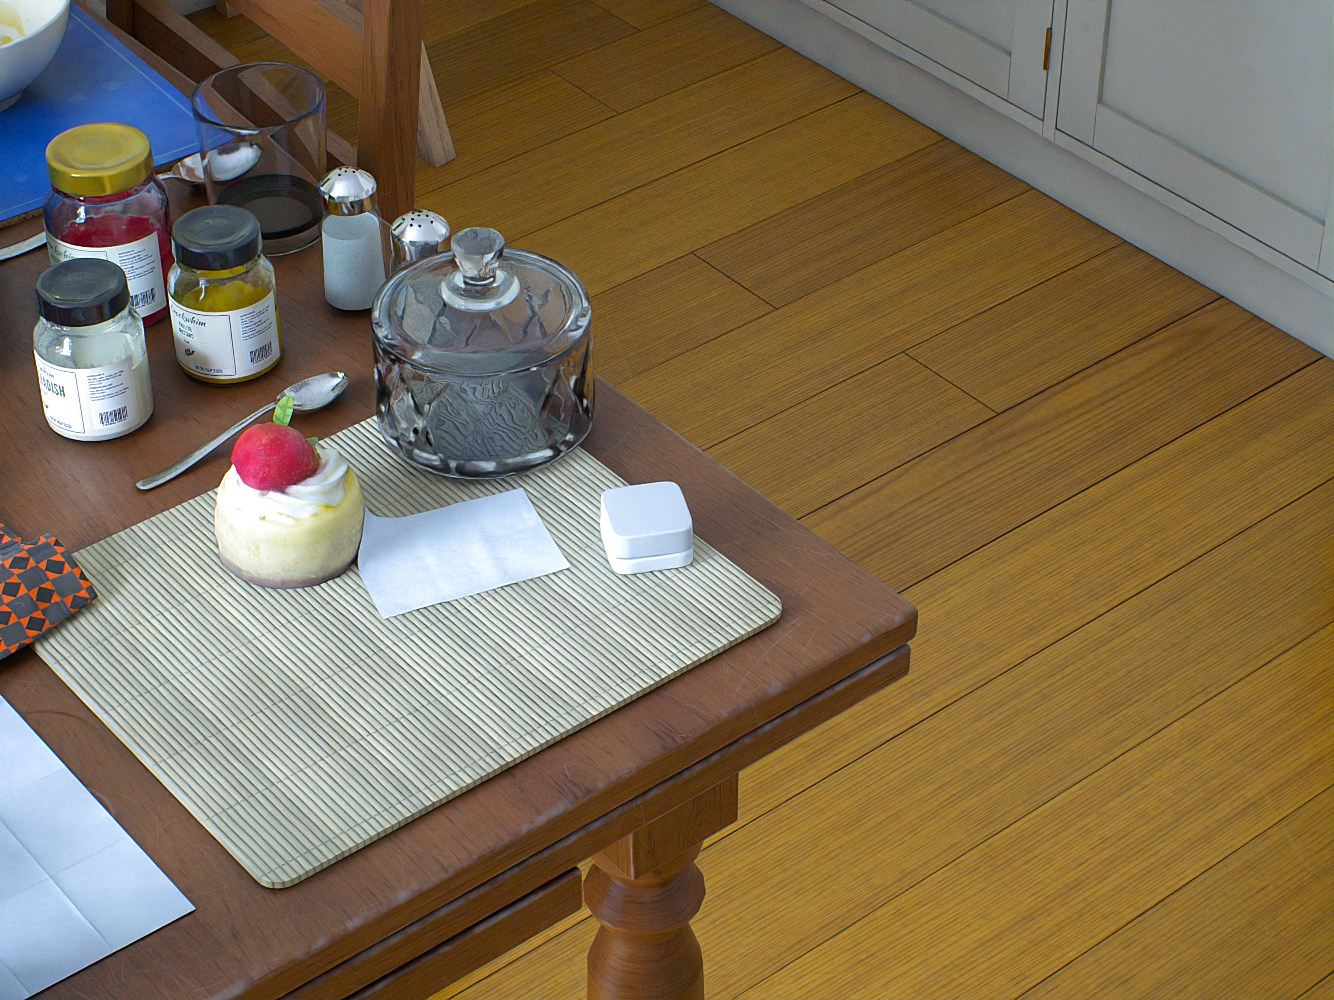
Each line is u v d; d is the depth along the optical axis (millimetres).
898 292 3003
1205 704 2486
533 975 2234
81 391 1514
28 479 1515
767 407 2839
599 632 1407
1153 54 2925
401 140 1806
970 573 2630
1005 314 2970
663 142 3249
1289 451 2780
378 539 1462
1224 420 2820
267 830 1297
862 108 3310
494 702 1366
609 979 1599
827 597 1436
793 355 2911
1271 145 2843
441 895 1287
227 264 1536
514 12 3499
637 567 1439
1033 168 3155
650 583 1437
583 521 1478
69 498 1502
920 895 2303
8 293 1658
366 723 1354
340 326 1630
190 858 1289
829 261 3051
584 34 3454
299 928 1255
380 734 1348
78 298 1495
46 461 1528
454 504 1488
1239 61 2831
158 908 1263
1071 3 2981
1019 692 2499
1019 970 2237
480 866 1296
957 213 3127
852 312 2973
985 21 3114
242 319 1554
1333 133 2769
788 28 3410
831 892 2306
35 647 1399
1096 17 2959
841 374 2884
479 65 3393
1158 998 2213
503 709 1362
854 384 2870
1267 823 2368
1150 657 2536
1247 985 2224
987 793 2398
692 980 1607
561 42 3438
